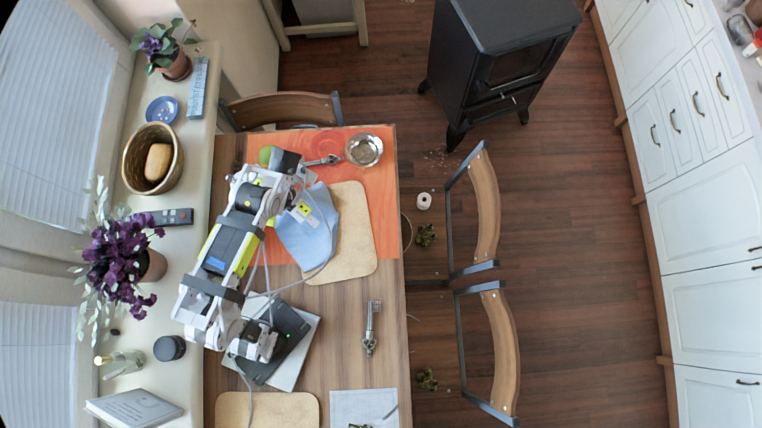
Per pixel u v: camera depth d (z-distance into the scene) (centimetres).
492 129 198.5
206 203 105.2
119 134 106.7
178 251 99.6
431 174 192.8
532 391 168.6
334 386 99.7
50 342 72.3
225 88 141.6
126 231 82.1
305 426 97.0
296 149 115.3
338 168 113.8
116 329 94.1
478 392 168.8
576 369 170.6
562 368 170.8
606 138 197.4
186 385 91.7
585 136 197.6
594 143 196.7
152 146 102.2
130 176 99.0
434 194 145.4
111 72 96.1
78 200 85.5
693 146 140.1
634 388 168.1
